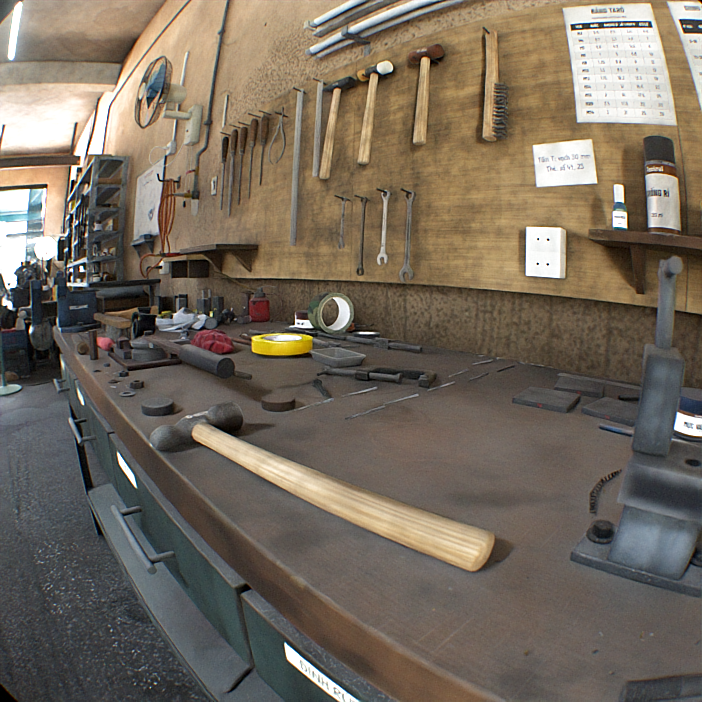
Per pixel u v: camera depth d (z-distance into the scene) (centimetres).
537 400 56.1
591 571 21.6
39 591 101.9
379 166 105.4
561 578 21.4
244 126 150.4
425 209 97.3
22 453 204.6
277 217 138.9
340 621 20.0
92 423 78.7
